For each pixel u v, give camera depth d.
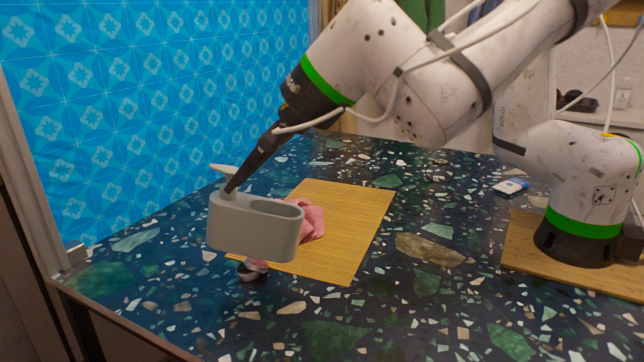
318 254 0.828
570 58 1.507
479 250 0.838
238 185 0.698
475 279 0.750
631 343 0.602
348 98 0.540
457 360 0.580
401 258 0.815
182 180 1.072
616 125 1.309
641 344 0.600
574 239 0.756
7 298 1.053
